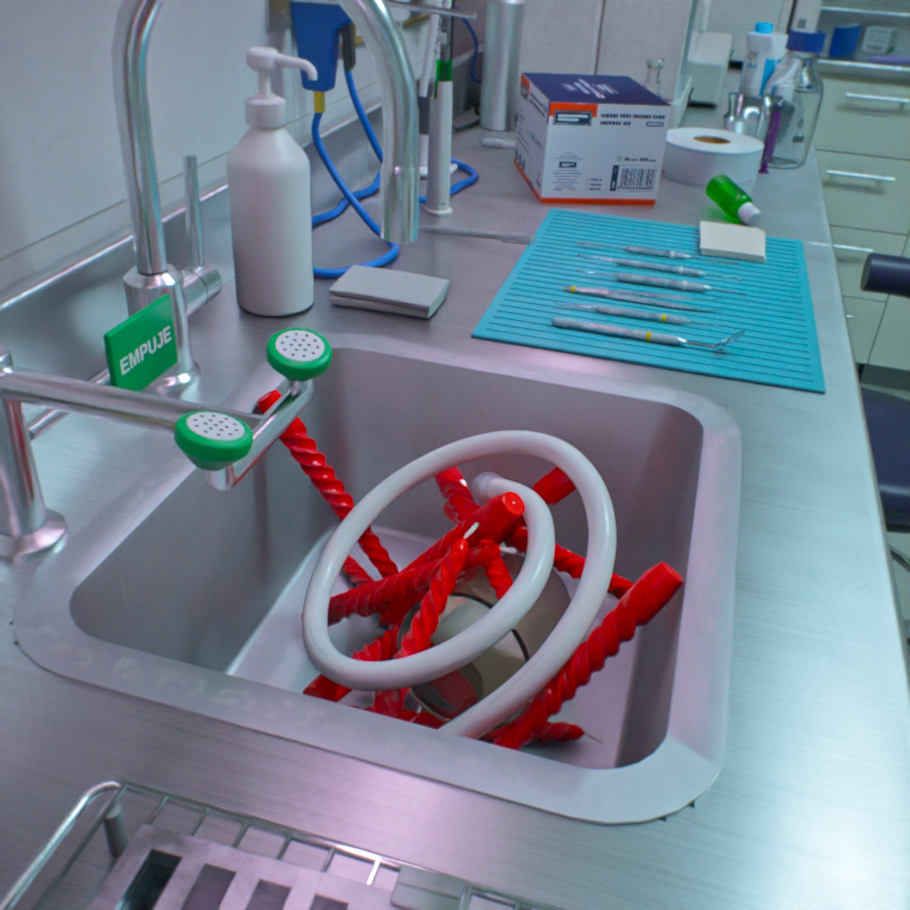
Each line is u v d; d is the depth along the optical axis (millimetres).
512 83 1466
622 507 781
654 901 371
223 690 452
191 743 426
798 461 667
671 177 1290
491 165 1316
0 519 525
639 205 1187
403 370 782
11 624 488
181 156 844
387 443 818
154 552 582
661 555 764
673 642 519
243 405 691
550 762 425
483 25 1738
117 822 366
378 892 300
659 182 1286
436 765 420
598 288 920
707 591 535
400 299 841
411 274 894
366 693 689
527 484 796
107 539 547
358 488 846
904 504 1286
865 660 496
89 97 707
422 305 835
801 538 587
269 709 443
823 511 614
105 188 747
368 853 352
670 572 547
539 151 1171
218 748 424
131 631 569
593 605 571
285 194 778
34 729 428
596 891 374
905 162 2443
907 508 1287
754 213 1122
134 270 678
